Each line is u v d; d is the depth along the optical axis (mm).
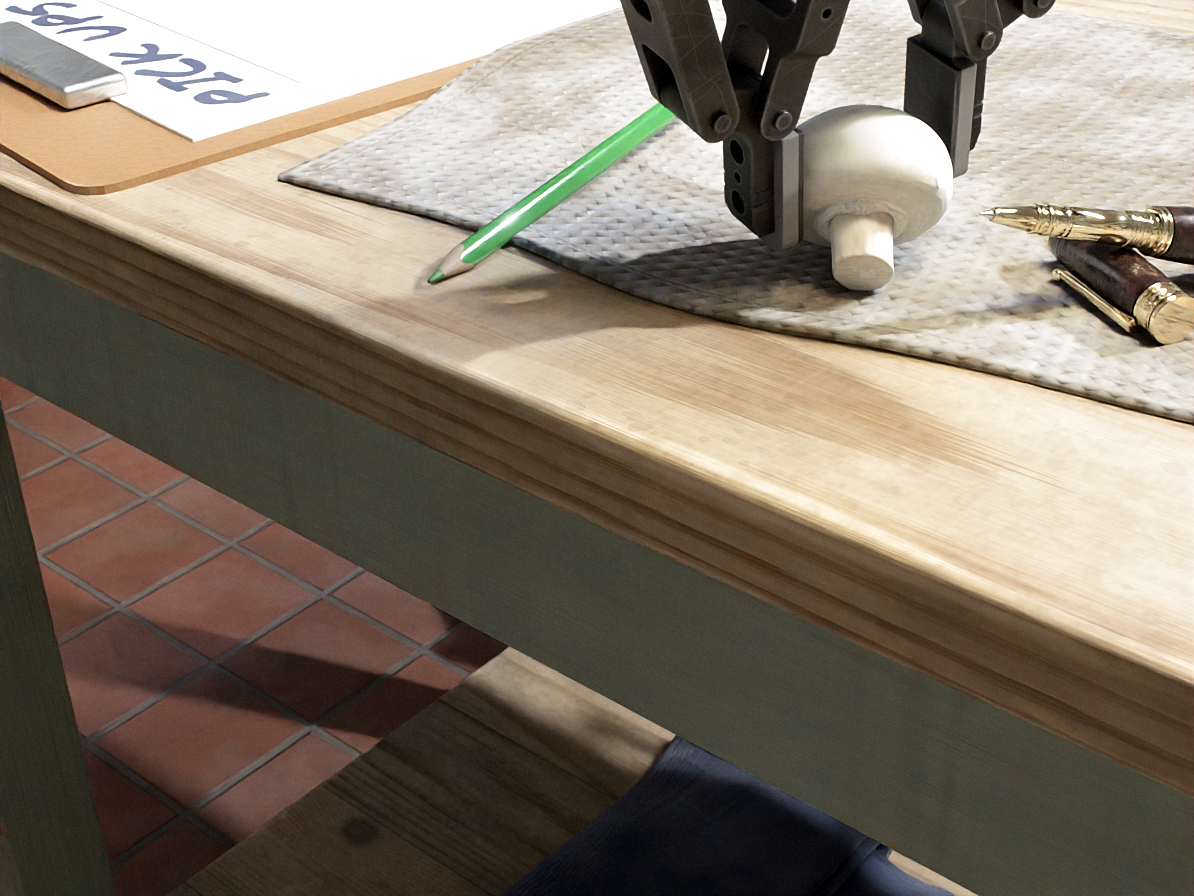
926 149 439
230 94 590
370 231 498
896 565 354
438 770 1226
